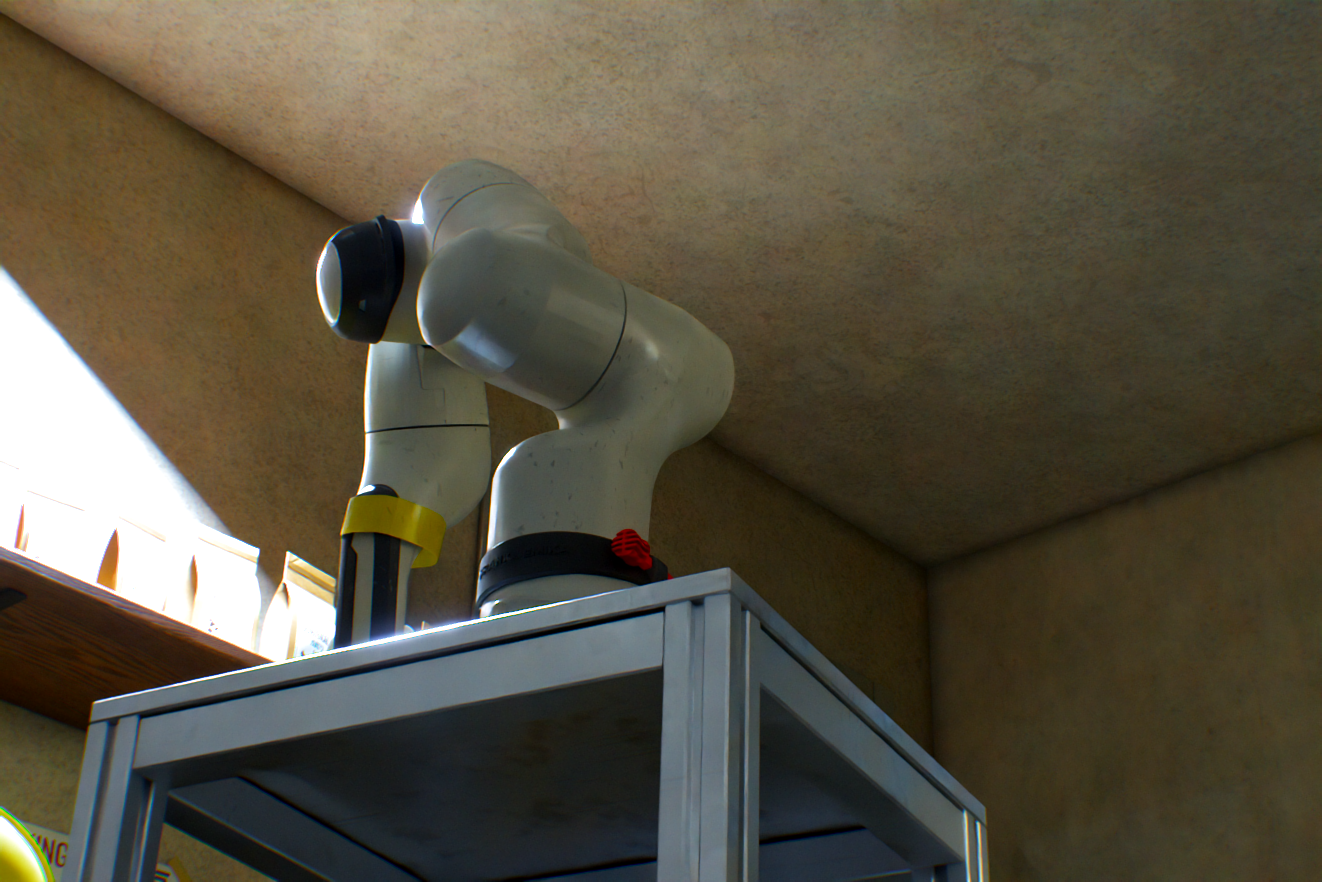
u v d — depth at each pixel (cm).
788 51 301.8
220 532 297.5
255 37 302.5
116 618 242.0
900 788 138.0
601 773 144.0
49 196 295.0
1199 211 329.9
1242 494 388.3
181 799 140.1
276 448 310.6
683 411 160.4
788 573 394.9
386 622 188.5
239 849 147.4
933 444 390.2
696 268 346.3
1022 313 354.3
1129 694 386.7
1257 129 313.1
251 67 307.9
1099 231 334.9
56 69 303.6
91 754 138.0
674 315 162.8
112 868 132.7
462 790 147.3
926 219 333.6
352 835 155.1
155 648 248.4
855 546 414.4
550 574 146.1
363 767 144.3
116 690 258.6
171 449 296.0
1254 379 369.0
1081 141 316.6
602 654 123.3
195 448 299.3
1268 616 374.3
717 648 119.6
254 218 323.0
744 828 116.2
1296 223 331.7
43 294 288.5
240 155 325.0
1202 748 372.2
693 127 316.4
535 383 158.1
